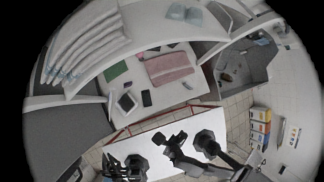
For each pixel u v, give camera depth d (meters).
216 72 0.910
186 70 0.528
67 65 0.063
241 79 0.999
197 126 0.650
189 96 0.596
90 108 0.356
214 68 0.511
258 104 1.740
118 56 0.162
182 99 0.592
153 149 0.625
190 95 0.595
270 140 1.550
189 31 0.174
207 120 0.655
